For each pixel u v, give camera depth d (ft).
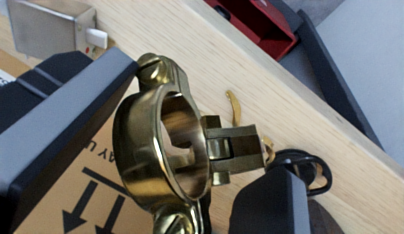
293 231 0.176
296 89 0.767
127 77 0.169
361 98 2.078
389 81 1.939
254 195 0.234
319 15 3.306
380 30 2.330
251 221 0.215
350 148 0.834
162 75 0.183
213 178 0.208
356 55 2.418
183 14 0.638
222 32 0.668
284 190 0.203
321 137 0.822
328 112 0.831
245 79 0.728
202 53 0.697
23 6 0.581
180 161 0.286
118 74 0.166
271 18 2.292
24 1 0.577
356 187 0.946
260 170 0.959
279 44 2.630
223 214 1.181
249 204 0.232
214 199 1.116
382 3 2.517
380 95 1.938
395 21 2.233
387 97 1.876
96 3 0.651
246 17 2.981
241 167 0.219
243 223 0.223
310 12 3.298
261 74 0.712
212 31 0.655
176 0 0.621
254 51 0.737
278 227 0.184
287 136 0.838
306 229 0.185
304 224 0.187
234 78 0.731
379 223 1.063
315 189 0.890
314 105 0.782
